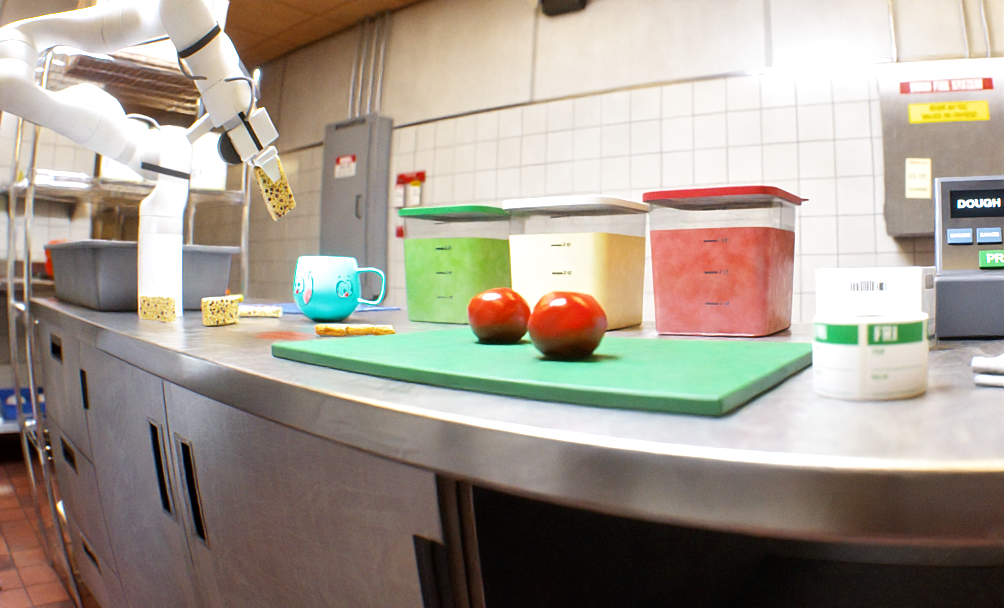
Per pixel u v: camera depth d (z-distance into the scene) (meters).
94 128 0.679
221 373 0.480
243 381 0.462
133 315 0.844
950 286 0.727
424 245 1.063
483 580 0.414
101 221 6.138
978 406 0.368
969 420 0.335
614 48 3.109
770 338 0.837
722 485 0.299
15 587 0.906
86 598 1.065
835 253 2.670
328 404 0.411
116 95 4.428
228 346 0.593
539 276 0.972
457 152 3.459
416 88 3.621
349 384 0.444
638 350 0.609
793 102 2.763
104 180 1.311
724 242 0.863
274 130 0.739
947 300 0.728
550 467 0.336
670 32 2.999
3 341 2.026
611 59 3.112
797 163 2.746
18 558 1.055
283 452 0.475
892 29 2.542
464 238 1.038
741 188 0.846
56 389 0.903
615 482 0.320
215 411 0.529
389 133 3.663
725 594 0.865
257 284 4.253
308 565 0.464
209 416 0.535
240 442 0.507
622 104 3.076
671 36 2.996
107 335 0.641
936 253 0.840
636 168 3.031
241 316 1.003
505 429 0.349
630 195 3.041
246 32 3.700
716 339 0.837
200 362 0.499
